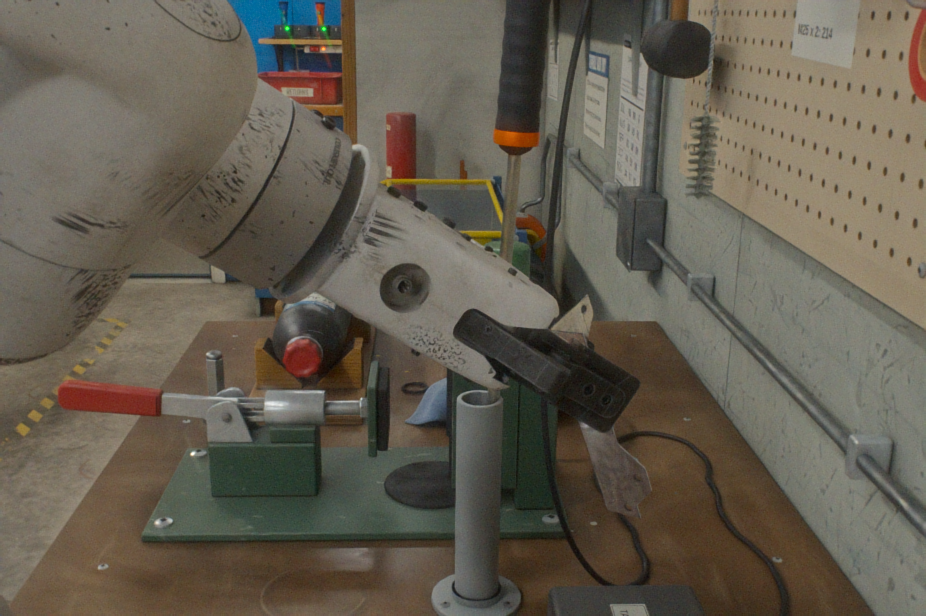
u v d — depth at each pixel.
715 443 1.027
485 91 2.764
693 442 1.029
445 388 1.058
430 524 0.842
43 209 0.274
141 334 4.095
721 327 1.129
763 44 0.916
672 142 1.352
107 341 4.004
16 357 0.313
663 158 1.402
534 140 0.638
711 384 1.168
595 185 1.816
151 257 4.908
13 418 3.251
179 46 0.259
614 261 1.762
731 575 0.787
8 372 3.655
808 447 0.874
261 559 0.801
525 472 0.857
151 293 4.678
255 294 4.295
